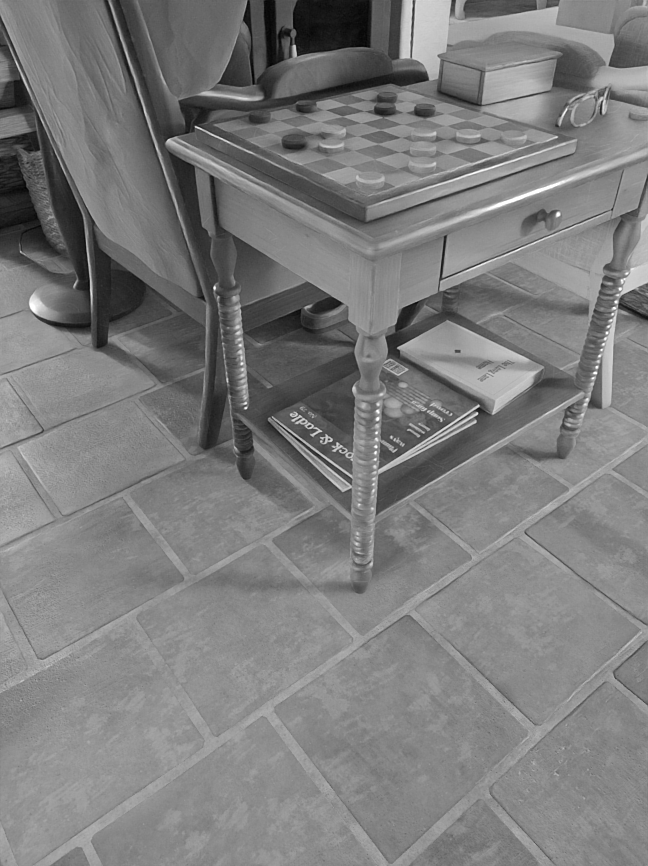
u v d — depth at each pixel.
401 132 0.856
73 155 1.326
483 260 0.837
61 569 1.144
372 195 0.703
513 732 0.928
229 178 0.821
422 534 1.199
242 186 0.804
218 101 1.000
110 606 1.087
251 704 0.961
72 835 0.834
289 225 0.822
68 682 0.988
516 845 0.822
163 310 1.792
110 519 1.229
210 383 1.289
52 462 1.345
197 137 0.893
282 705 0.959
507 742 0.918
